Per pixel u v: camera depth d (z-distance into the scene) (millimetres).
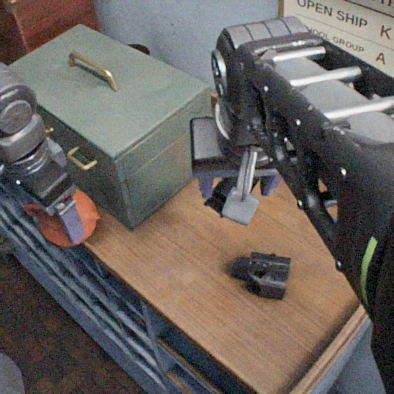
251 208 380
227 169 459
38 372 1587
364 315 596
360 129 185
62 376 1562
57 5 947
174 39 944
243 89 298
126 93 756
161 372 1038
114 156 666
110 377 1530
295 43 280
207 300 669
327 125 177
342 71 237
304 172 206
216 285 683
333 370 845
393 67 579
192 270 709
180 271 712
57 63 856
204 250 730
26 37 934
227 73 321
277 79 235
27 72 855
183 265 719
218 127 406
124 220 778
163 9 914
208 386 797
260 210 760
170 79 760
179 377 1017
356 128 188
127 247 762
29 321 1739
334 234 186
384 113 195
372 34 578
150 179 746
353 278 163
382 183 138
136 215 768
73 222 649
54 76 828
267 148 266
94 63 771
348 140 164
